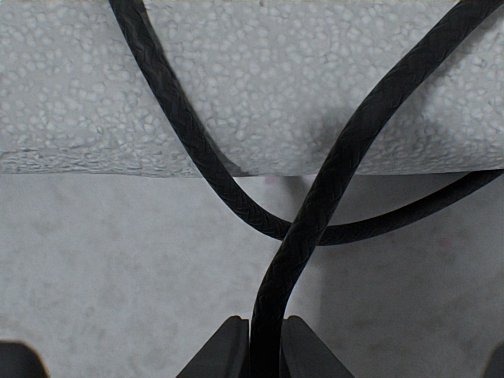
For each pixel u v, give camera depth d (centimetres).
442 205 21.3
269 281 12.6
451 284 22.7
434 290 22.7
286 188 22.1
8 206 22.3
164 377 23.4
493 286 22.7
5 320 23.1
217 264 22.6
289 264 12.5
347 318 22.9
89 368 23.4
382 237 22.4
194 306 22.9
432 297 22.8
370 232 20.4
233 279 22.7
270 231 18.4
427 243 22.4
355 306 22.9
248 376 13.3
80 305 22.9
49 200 22.2
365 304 22.8
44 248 22.5
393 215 20.8
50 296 22.9
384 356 23.2
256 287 22.8
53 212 22.3
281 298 12.6
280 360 13.8
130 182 22.1
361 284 22.7
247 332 12.9
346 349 23.2
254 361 13.1
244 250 22.5
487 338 23.1
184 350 23.2
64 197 22.2
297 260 12.5
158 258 22.6
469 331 23.0
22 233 22.4
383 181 22.0
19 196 22.2
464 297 22.8
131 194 22.1
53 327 23.1
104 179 22.1
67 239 22.5
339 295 22.8
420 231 22.3
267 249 22.5
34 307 22.9
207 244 22.5
